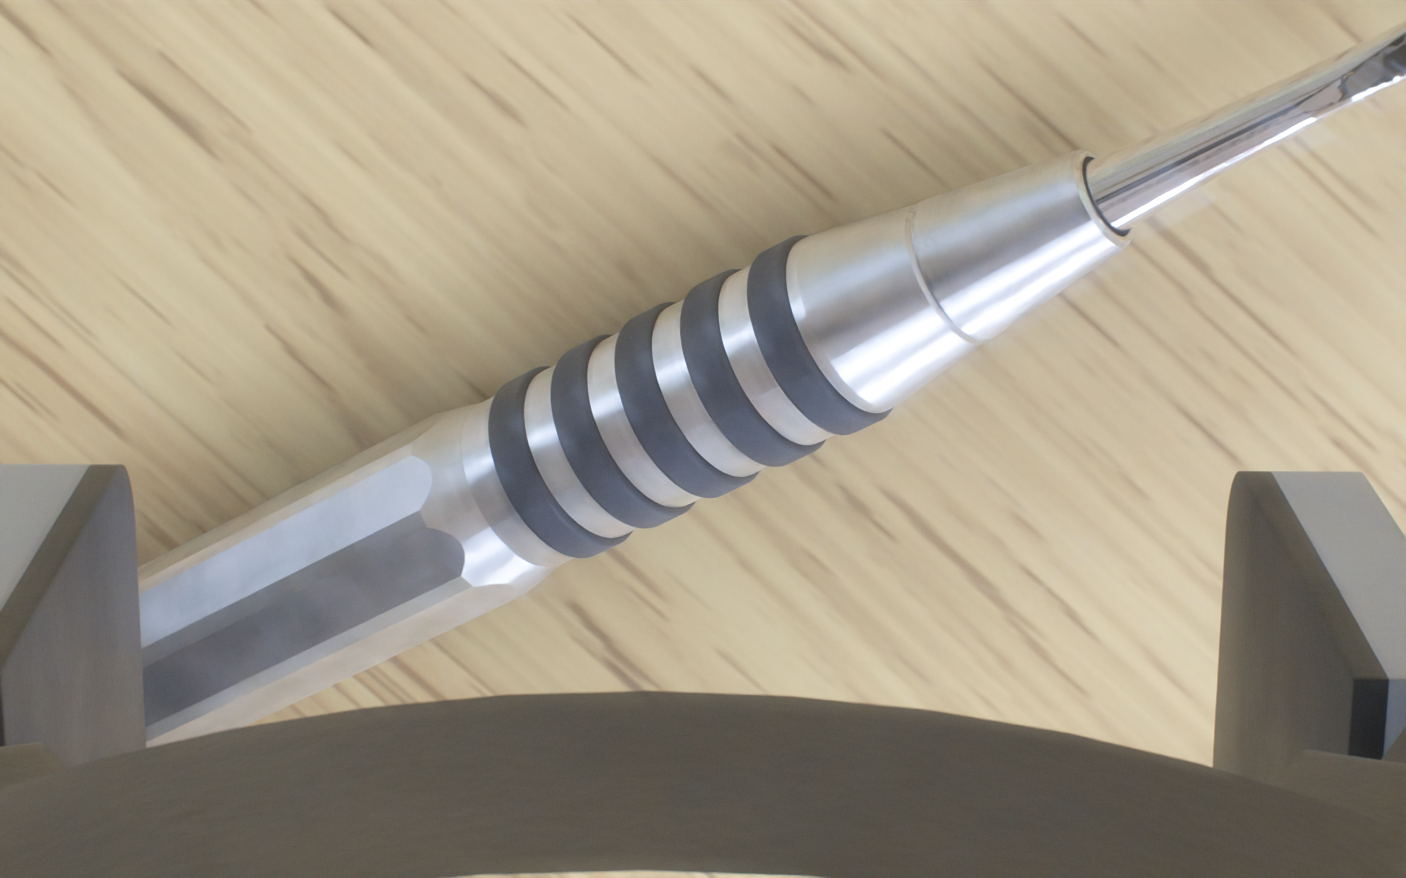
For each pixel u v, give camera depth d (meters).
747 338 0.225
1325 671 0.155
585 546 0.237
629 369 0.229
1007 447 0.237
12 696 0.150
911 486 0.241
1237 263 0.226
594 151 0.236
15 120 0.248
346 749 0.063
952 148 0.228
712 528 0.247
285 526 0.245
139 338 0.254
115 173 0.248
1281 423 0.230
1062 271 0.218
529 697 0.065
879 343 0.222
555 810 0.059
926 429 0.238
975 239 0.218
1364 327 0.225
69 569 0.165
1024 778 0.063
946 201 0.221
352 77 0.238
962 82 0.225
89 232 0.251
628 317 0.241
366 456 0.244
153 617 0.250
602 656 0.255
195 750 0.065
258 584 0.245
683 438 0.228
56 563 0.163
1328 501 0.175
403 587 0.240
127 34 0.242
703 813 0.059
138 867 0.059
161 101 0.244
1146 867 0.060
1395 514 0.231
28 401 0.260
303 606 0.243
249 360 0.252
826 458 0.242
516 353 0.245
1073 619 0.242
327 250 0.245
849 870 0.057
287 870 0.058
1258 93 0.212
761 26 0.228
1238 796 0.065
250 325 0.250
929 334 0.221
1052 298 0.231
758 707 0.065
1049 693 0.246
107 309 0.253
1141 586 0.239
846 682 0.250
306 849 0.059
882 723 0.065
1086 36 0.221
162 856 0.059
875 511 0.243
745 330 0.225
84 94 0.245
